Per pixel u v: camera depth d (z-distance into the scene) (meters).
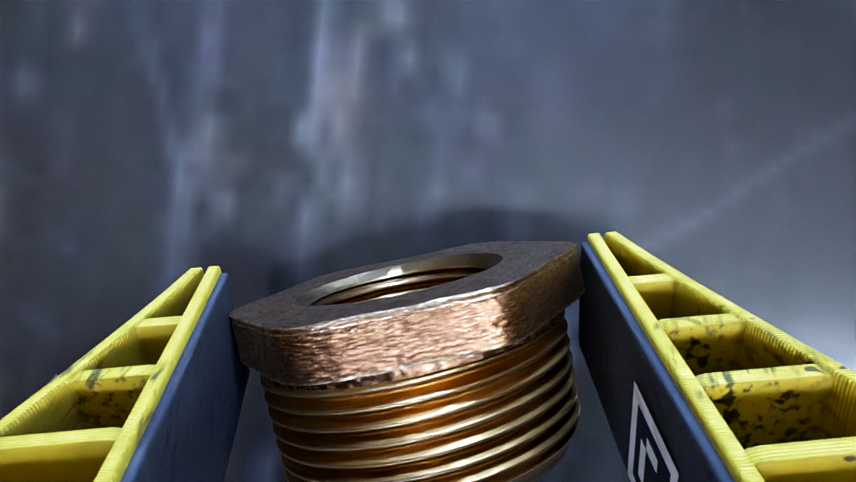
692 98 0.124
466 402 0.083
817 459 0.060
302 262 0.125
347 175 0.125
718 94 0.124
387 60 0.125
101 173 0.126
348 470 0.087
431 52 0.125
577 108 0.124
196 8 0.126
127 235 0.126
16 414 0.073
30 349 0.126
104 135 0.126
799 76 0.123
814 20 0.123
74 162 0.126
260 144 0.125
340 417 0.085
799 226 0.123
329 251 0.125
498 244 0.115
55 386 0.077
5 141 0.126
